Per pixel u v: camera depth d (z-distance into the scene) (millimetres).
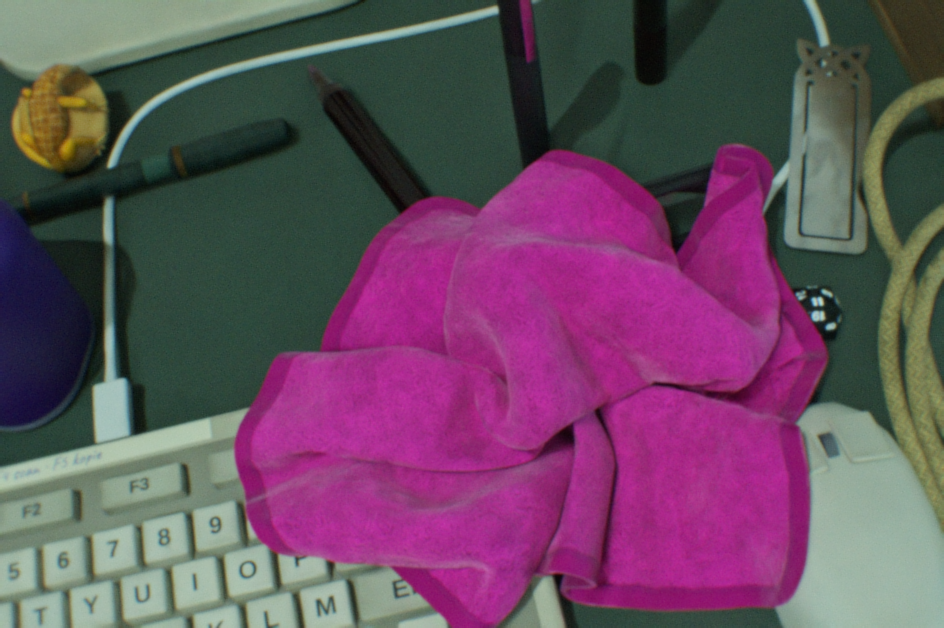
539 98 462
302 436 409
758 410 427
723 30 535
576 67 535
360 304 451
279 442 411
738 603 402
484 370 413
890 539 374
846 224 471
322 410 413
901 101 460
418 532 384
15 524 428
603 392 416
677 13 544
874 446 396
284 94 549
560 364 402
